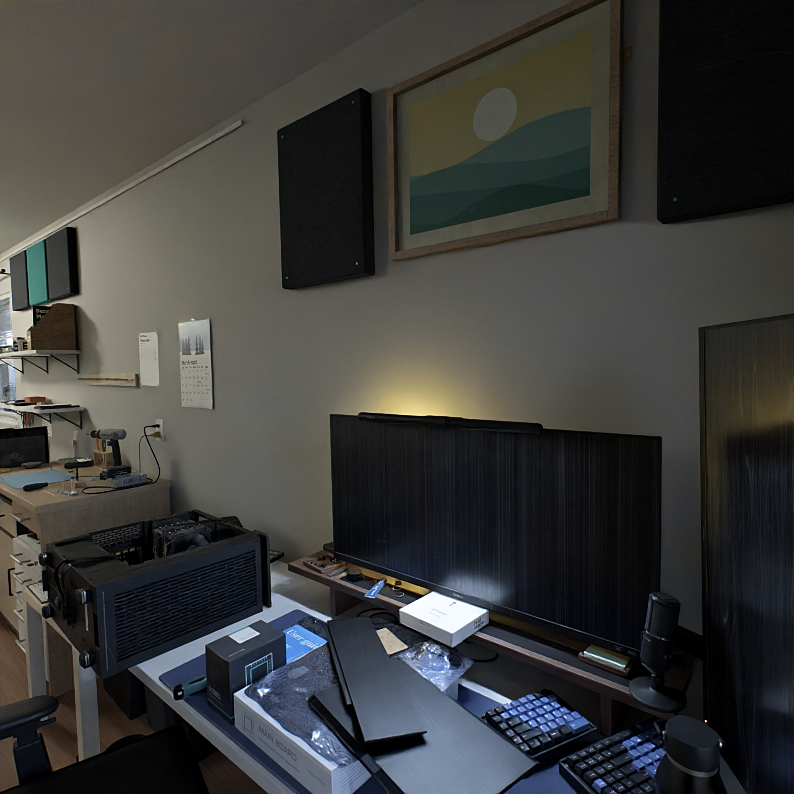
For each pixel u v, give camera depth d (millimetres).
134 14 1446
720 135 945
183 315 2382
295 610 1423
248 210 2002
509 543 1088
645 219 1082
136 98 1893
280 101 1837
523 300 1273
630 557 929
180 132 2172
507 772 750
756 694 725
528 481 1051
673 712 834
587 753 848
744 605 747
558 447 1005
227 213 2097
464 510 1158
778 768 679
